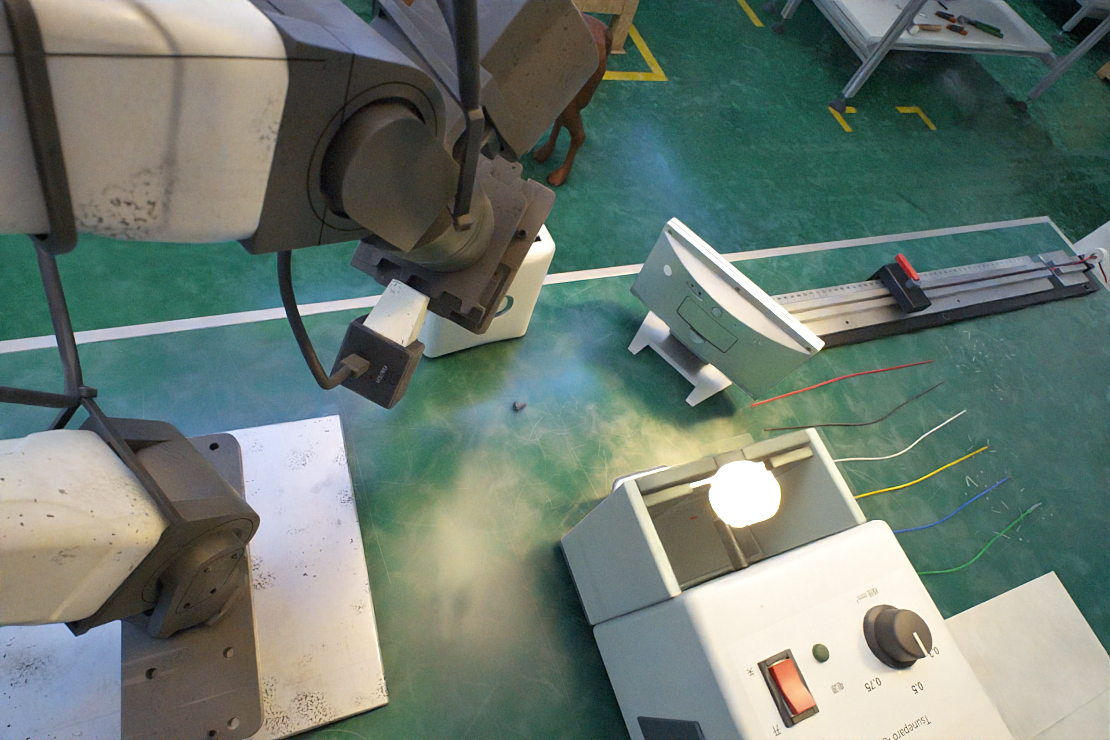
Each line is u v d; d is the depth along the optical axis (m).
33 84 0.094
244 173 0.132
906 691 0.285
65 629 0.332
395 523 0.422
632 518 0.315
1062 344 0.741
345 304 0.497
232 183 0.132
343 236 0.177
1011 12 2.857
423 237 0.223
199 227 0.134
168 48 0.105
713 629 0.275
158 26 0.103
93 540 0.200
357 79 0.138
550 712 0.390
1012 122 2.851
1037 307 0.765
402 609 0.397
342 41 0.133
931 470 0.582
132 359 0.428
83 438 0.228
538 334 0.534
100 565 0.210
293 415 0.440
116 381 0.418
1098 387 0.718
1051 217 2.504
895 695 0.283
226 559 0.267
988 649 0.501
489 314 0.346
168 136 0.116
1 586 0.184
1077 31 3.777
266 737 0.333
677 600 0.290
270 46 0.118
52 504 0.192
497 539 0.436
